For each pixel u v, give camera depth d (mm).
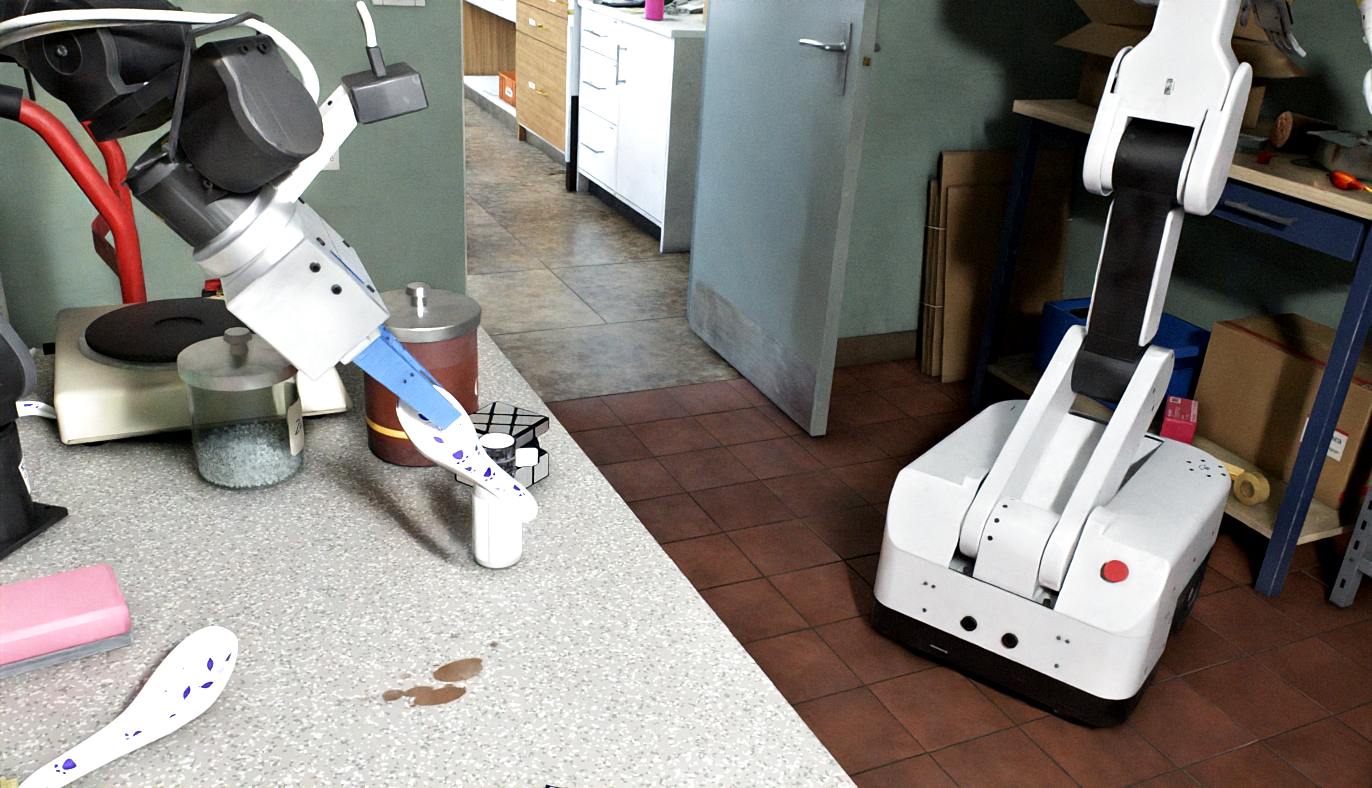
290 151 643
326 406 1063
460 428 814
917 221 3580
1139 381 2189
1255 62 2771
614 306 4030
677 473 2944
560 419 3181
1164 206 2072
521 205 5125
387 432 995
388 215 2860
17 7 650
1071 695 2093
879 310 3659
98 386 977
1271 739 2157
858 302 3610
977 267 3569
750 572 2548
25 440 1002
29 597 750
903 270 3635
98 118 664
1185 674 2325
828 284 2997
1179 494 2208
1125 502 2162
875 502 2879
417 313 975
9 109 1136
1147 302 2158
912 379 3622
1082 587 2041
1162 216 2080
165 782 653
